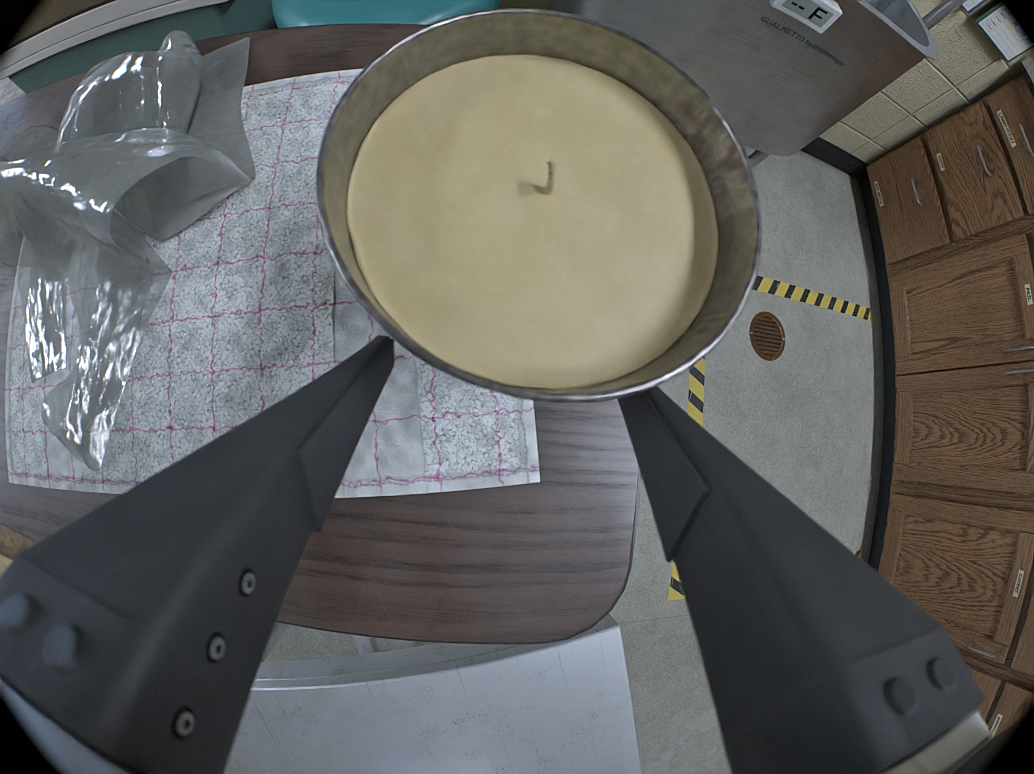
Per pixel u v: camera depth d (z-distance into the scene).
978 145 0.630
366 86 0.064
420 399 0.195
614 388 0.064
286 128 0.194
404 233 0.074
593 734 0.296
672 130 0.085
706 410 1.048
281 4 0.414
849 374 1.154
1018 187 0.551
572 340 0.077
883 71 0.410
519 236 0.077
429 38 0.067
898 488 1.010
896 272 1.069
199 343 0.178
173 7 0.390
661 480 0.072
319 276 0.192
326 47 0.205
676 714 0.969
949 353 0.847
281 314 0.187
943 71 0.603
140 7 0.357
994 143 0.586
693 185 0.085
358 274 0.067
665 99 0.081
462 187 0.076
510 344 0.075
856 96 0.492
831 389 1.134
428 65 0.074
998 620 0.516
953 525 0.762
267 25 0.613
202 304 0.180
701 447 0.068
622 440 0.213
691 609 0.055
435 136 0.076
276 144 0.192
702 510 0.058
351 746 0.262
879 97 0.825
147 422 0.170
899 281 1.043
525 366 0.075
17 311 0.152
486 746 0.281
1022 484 0.556
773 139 0.681
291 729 0.254
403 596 0.189
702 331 0.074
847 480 1.123
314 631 0.847
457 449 0.196
